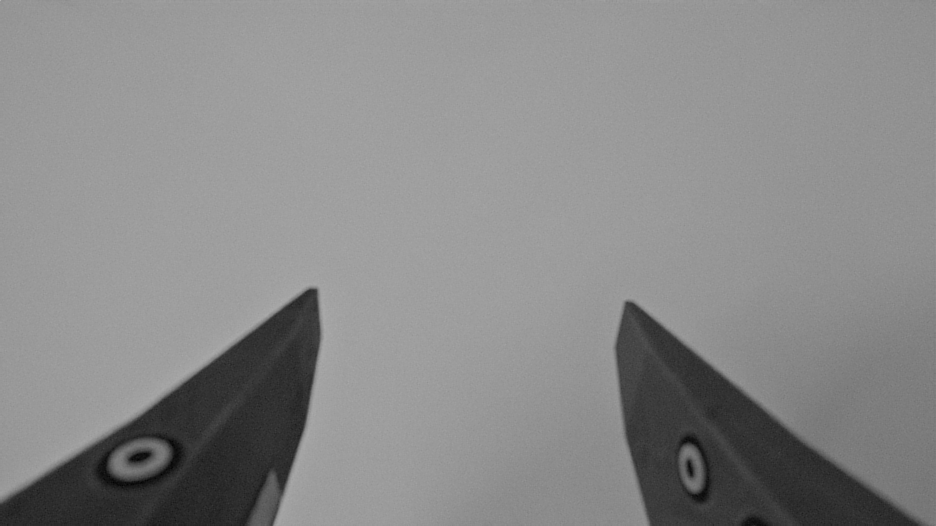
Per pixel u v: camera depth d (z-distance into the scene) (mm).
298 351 95
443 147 225
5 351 220
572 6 231
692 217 217
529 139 224
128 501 61
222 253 222
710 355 210
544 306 215
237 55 233
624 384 106
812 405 207
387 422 211
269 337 91
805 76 223
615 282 215
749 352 210
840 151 219
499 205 221
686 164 220
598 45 228
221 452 74
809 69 224
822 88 223
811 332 210
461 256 219
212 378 81
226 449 75
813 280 213
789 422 206
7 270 224
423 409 211
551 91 226
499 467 208
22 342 220
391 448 210
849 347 209
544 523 204
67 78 235
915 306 210
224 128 229
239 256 222
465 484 207
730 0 229
